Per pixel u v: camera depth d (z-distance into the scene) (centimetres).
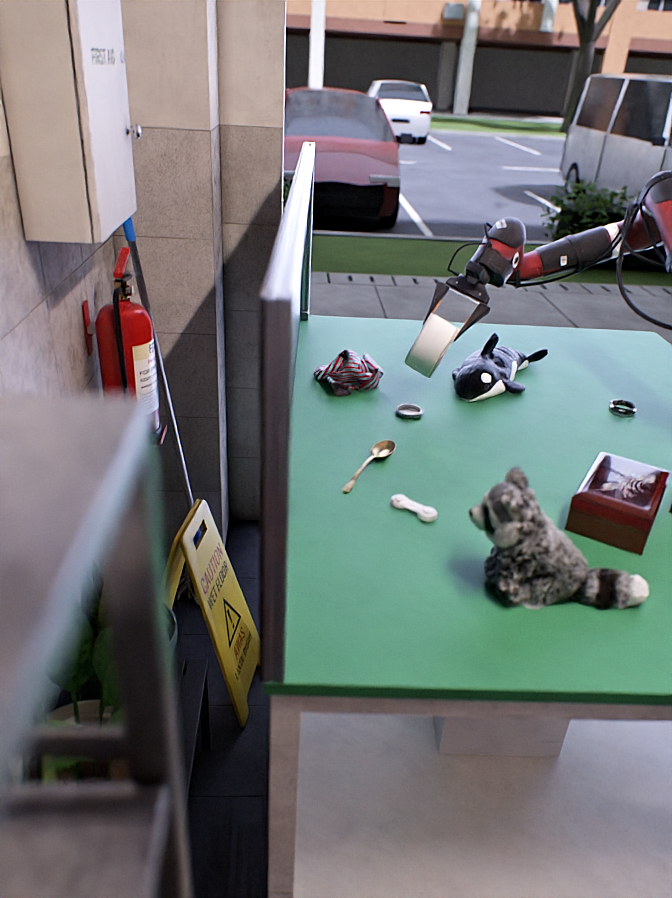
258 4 206.3
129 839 45.1
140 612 41.4
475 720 164.9
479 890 142.6
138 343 182.1
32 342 147.0
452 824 154.8
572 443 174.9
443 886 142.9
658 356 234.6
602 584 119.9
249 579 260.5
